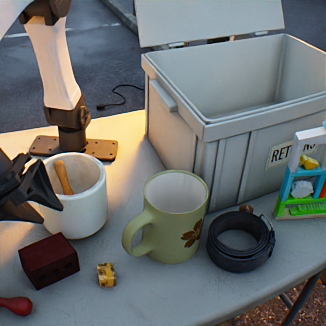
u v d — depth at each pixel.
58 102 0.686
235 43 0.825
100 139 0.808
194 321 0.375
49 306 0.411
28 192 0.394
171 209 0.555
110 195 0.641
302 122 0.556
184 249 0.466
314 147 0.587
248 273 0.437
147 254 0.500
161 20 0.799
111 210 0.602
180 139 0.611
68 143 0.748
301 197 0.511
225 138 0.516
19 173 0.413
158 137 0.735
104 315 0.396
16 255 0.502
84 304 0.415
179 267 0.469
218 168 0.533
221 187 0.555
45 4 0.571
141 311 0.399
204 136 0.504
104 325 0.380
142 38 0.787
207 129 0.499
